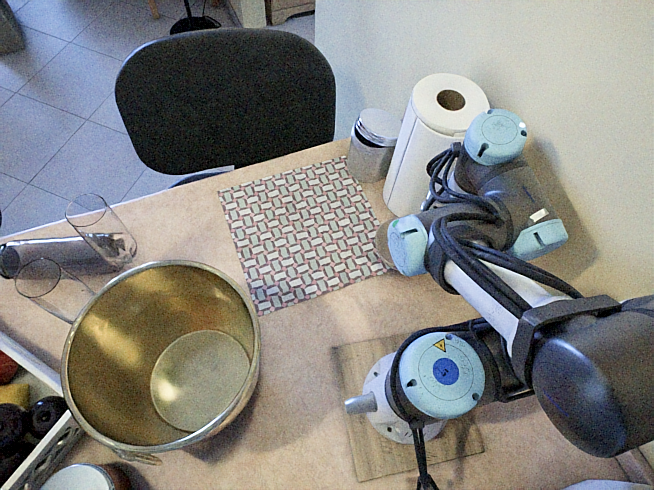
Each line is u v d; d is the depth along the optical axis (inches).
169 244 29.04
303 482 23.06
